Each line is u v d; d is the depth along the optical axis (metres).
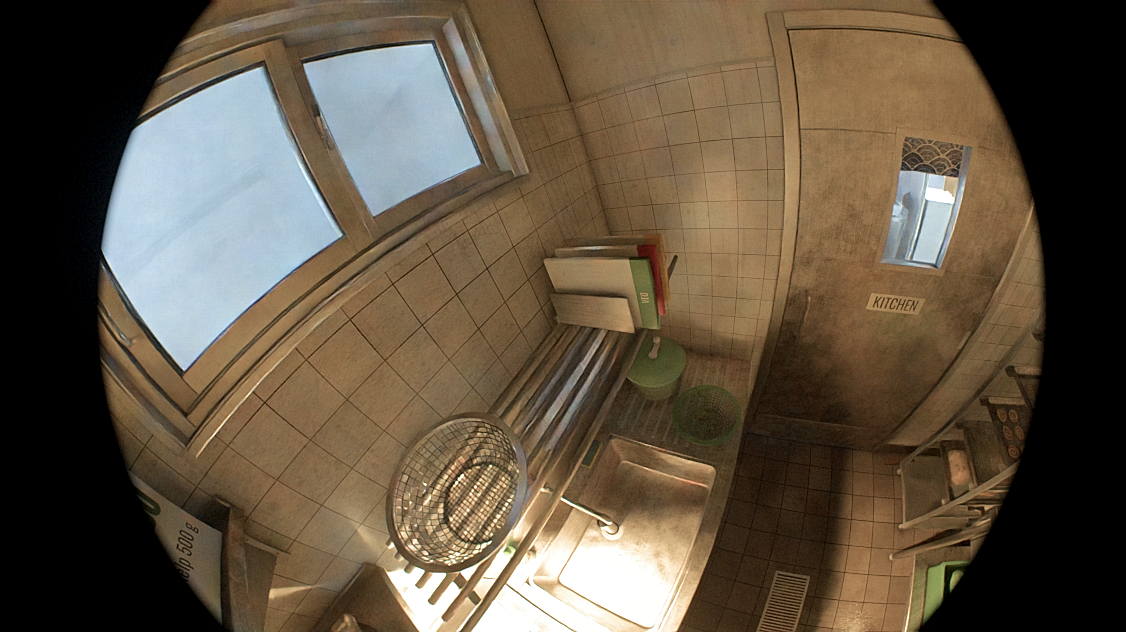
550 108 0.711
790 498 1.037
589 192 0.932
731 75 0.513
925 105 0.235
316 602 0.220
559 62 0.702
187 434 0.138
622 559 0.787
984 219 0.233
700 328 1.158
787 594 0.656
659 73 0.605
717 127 0.632
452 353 0.545
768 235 0.752
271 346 0.271
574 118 0.815
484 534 0.359
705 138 0.672
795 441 1.271
